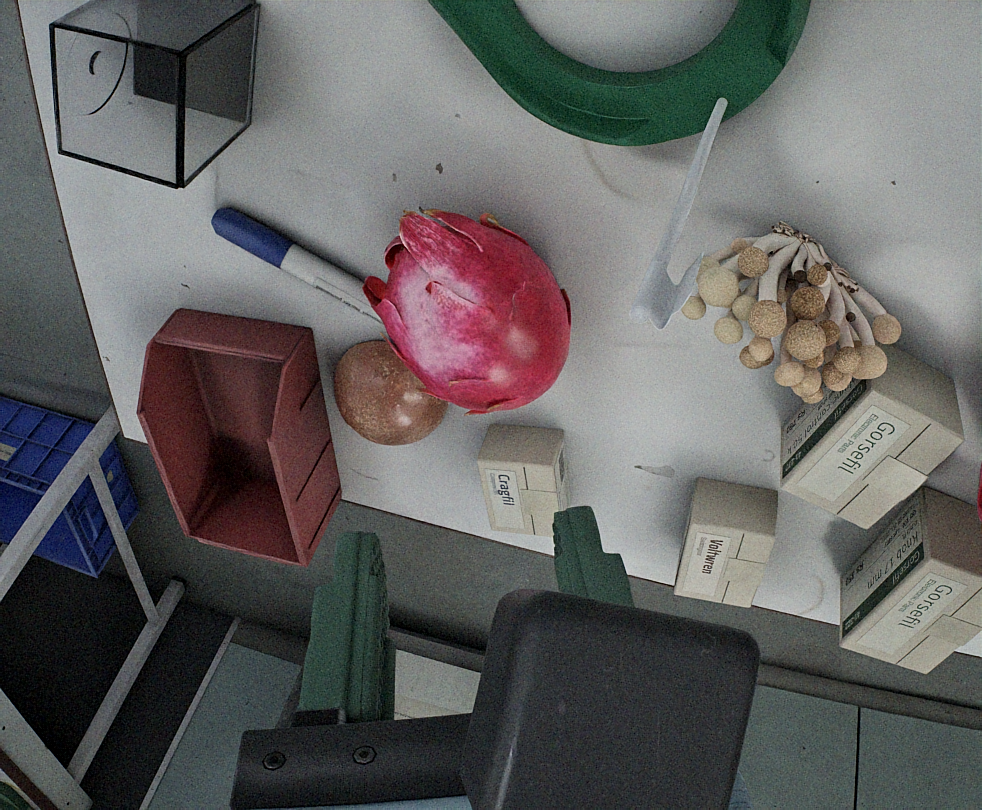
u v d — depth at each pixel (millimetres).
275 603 2427
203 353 600
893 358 438
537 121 419
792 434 490
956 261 402
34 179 1549
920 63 340
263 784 153
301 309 553
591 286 481
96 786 2140
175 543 2357
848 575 575
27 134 1473
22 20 445
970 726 1881
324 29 412
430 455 617
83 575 2612
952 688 1881
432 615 2231
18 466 1944
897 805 1702
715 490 550
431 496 649
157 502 2232
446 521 665
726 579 561
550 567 1949
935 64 338
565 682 75
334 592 215
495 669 84
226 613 2566
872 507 468
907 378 431
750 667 77
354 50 416
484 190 456
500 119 424
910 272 415
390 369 540
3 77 1390
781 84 370
